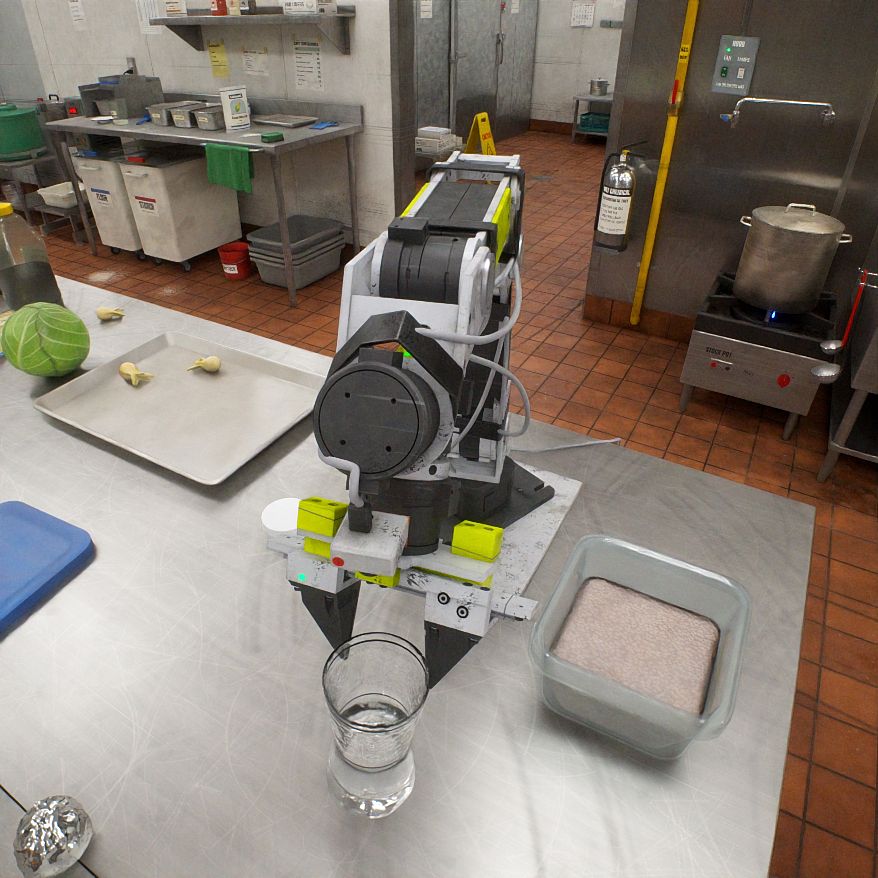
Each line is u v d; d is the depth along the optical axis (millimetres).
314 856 519
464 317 352
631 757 592
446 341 358
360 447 323
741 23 2448
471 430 733
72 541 801
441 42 6023
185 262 4012
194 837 529
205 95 3985
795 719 1565
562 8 7472
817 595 1900
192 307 3612
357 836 533
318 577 437
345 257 4138
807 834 1334
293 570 445
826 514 2204
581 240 4631
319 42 3427
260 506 883
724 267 2990
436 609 405
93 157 4029
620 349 3218
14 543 798
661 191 2889
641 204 3035
